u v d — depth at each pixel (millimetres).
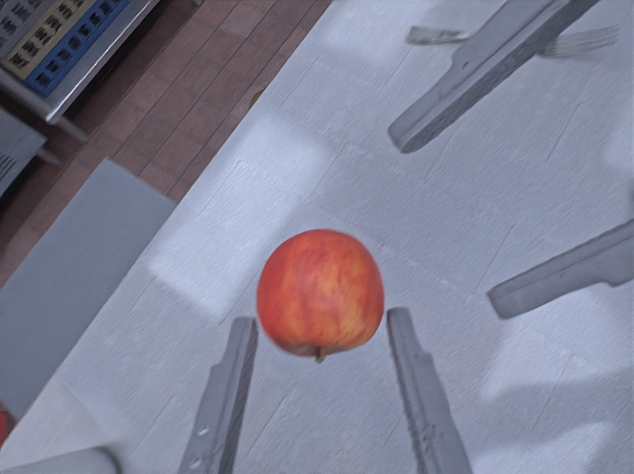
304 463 311
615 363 295
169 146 1544
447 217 352
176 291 374
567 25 125
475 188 355
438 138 376
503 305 135
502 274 329
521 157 357
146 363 358
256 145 409
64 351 1349
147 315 372
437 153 372
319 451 312
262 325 196
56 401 364
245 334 193
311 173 388
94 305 1383
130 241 1436
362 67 416
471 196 354
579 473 278
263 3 1691
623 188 333
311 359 335
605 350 299
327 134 398
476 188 355
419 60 406
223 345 351
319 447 313
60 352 1351
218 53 1646
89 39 1487
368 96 404
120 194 1507
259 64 1589
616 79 363
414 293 337
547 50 382
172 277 380
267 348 344
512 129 366
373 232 359
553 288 125
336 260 183
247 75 1582
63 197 1559
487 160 361
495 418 298
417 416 144
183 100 1602
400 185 368
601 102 359
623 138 346
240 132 417
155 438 336
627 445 278
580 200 336
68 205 1529
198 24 1720
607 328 303
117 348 367
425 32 413
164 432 337
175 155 1524
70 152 1623
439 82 143
